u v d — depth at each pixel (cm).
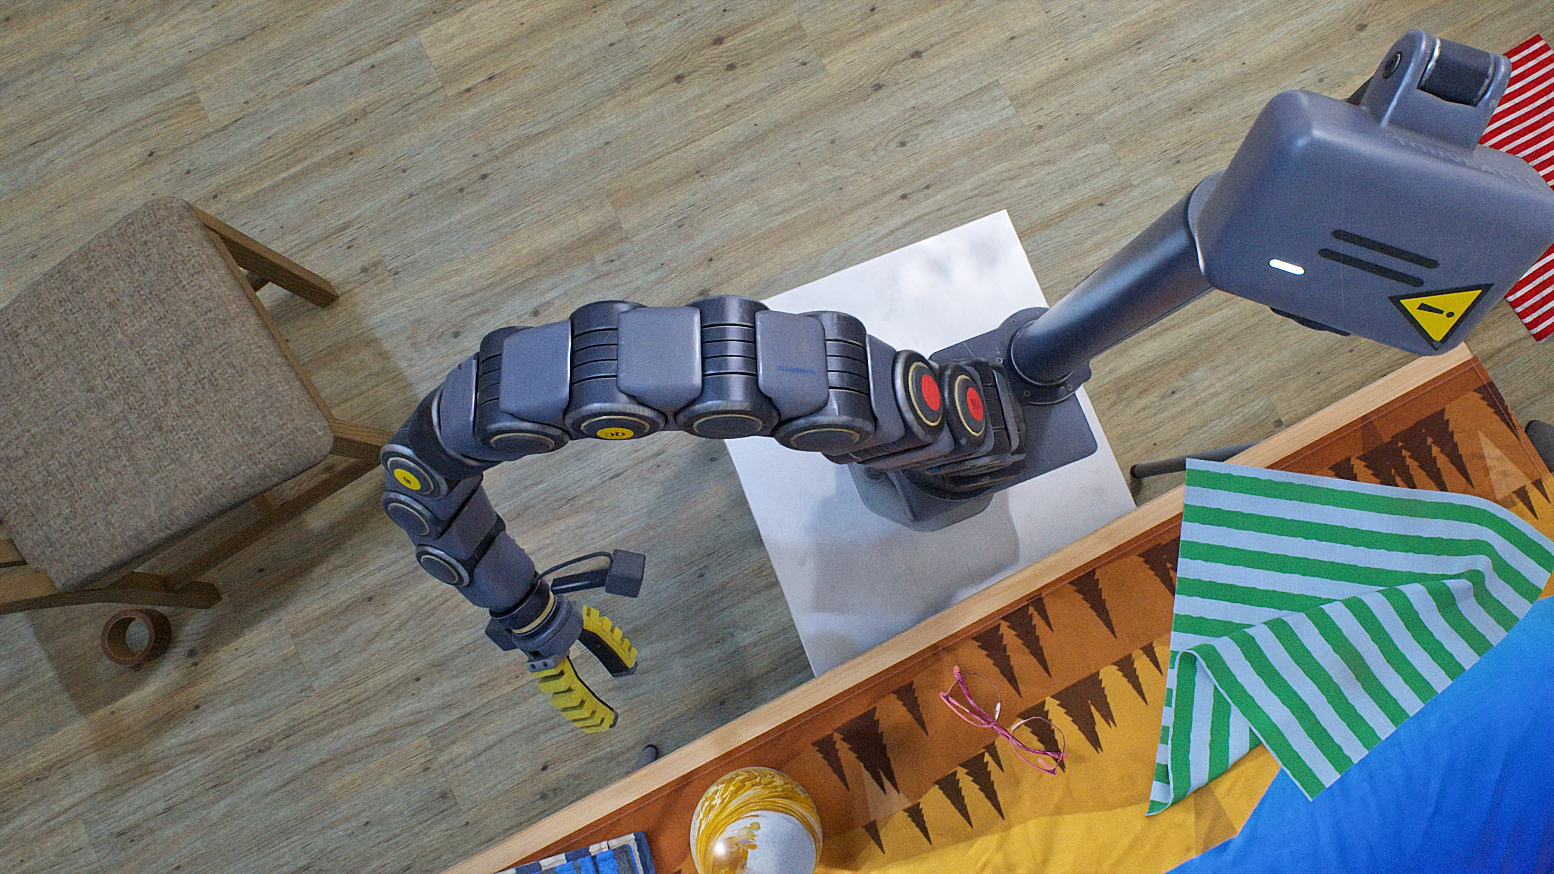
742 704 164.8
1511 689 92.5
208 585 165.0
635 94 179.2
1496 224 31.2
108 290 124.5
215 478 121.5
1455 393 96.2
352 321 174.0
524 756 164.0
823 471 101.7
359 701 165.4
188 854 162.3
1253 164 33.5
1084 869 90.7
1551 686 92.5
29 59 181.2
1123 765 91.9
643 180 177.0
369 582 168.0
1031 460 83.2
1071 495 101.2
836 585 100.2
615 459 170.4
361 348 173.4
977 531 100.8
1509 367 171.2
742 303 46.8
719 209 176.1
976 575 100.2
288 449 123.1
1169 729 92.1
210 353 123.3
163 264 124.9
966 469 61.9
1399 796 91.3
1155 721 92.4
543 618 68.0
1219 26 180.0
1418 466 95.3
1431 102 31.9
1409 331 34.2
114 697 165.8
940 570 100.3
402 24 181.4
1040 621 93.7
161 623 165.0
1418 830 90.9
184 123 179.2
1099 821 91.2
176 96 180.0
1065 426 83.6
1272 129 32.9
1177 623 93.4
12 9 182.6
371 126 178.8
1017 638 93.5
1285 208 32.6
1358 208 32.0
